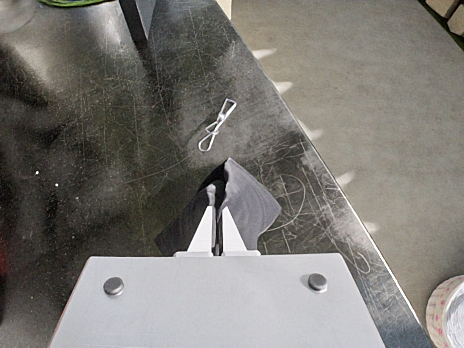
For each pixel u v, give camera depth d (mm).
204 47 344
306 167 299
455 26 1414
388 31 1422
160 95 318
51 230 262
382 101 1266
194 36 349
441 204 1117
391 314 254
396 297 260
